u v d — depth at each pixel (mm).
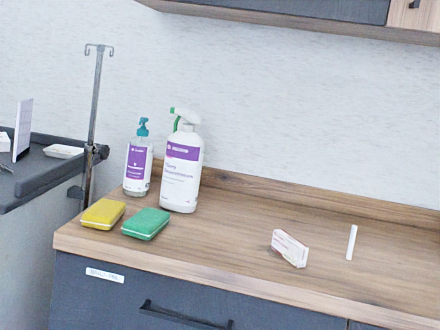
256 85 1239
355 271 860
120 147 1337
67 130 1365
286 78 1222
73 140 1292
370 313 743
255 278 776
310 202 1226
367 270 872
